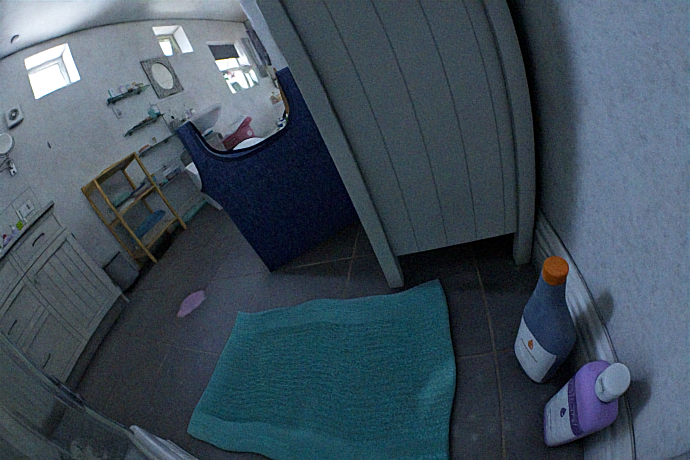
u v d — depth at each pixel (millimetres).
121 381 673
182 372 620
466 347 403
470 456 253
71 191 1189
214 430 423
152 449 293
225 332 699
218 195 689
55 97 933
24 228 622
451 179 405
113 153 1565
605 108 140
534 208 387
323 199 810
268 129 3974
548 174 333
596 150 182
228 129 2692
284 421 408
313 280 735
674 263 80
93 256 1335
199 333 743
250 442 383
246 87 3706
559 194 309
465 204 430
